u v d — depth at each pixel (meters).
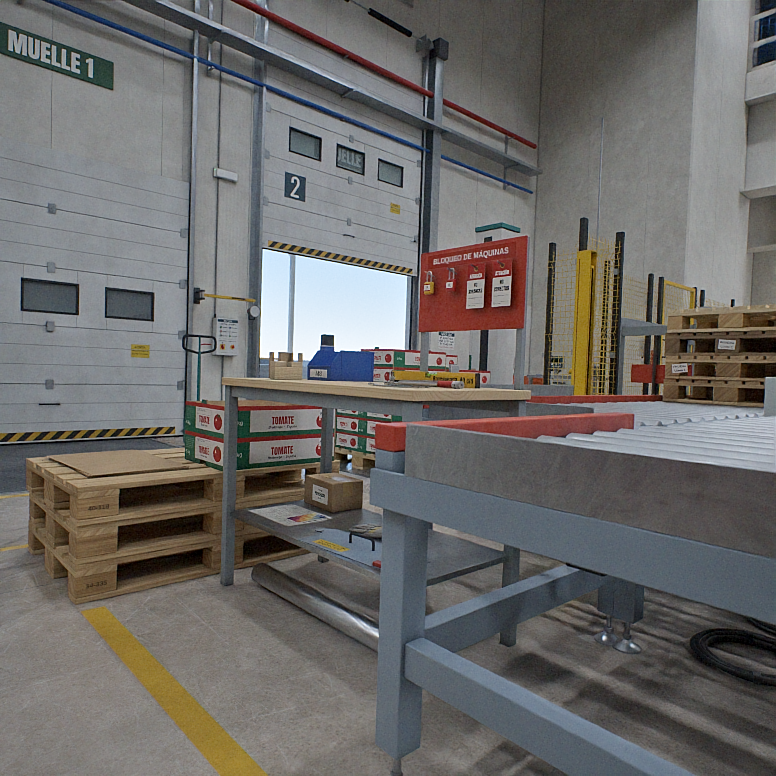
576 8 11.295
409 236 9.522
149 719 1.456
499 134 11.071
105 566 2.184
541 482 0.888
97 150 6.414
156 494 2.628
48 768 1.269
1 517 3.253
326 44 8.166
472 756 1.357
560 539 0.863
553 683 1.692
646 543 0.769
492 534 0.956
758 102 11.343
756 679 1.698
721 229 10.836
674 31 9.934
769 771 1.339
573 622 2.117
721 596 0.702
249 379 2.185
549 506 0.877
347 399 1.774
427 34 9.683
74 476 2.299
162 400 6.948
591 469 0.827
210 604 2.167
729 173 10.971
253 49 7.347
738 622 2.166
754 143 11.440
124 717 1.461
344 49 8.362
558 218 11.577
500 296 1.926
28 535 2.700
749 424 2.164
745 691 1.683
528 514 0.905
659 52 10.120
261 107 7.621
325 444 2.657
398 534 1.177
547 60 11.769
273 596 2.263
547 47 11.770
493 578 2.546
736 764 1.360
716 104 10.387
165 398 6.970
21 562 2.546
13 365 5.917
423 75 9.633
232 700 1.551
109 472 2.336
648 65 10.261
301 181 8.092
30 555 2.640
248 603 2.188
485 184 10.867
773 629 2.068
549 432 1.518
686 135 9.787
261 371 10.490
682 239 9.831
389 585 1.197
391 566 1.192
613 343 4.793
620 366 5.451
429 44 9.423
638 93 10.392
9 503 3.572
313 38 8.022
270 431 2.664
